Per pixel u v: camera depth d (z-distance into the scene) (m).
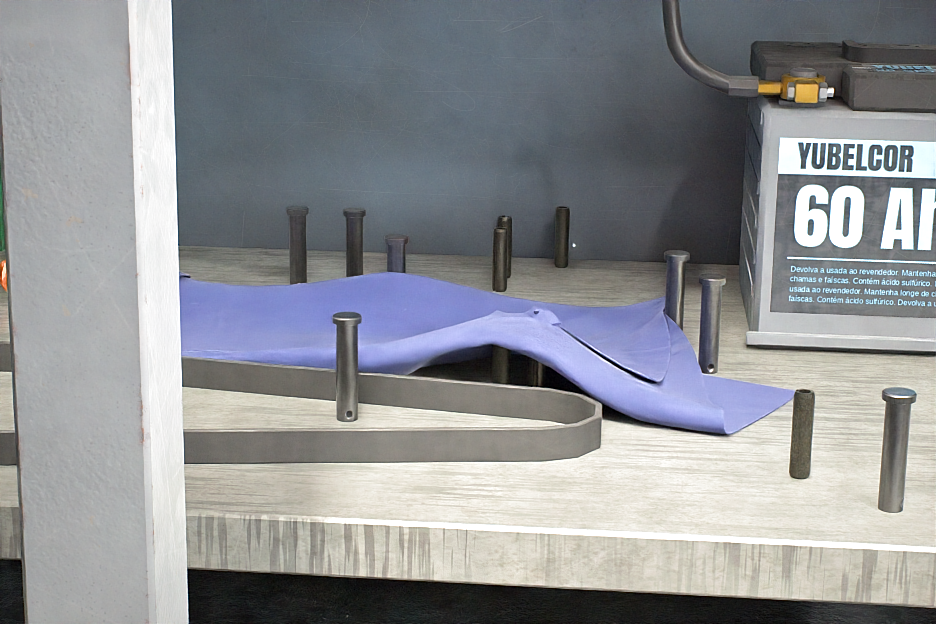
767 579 0.831
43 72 0.551
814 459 0.935
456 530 0.841
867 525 0.846
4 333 1.149
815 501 0.876
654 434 0.971
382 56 1.370
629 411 0.978
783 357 1.118
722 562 0.831
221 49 1.381
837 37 1.332
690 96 1.354
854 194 1.102
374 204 1.399
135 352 0.571
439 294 1.165
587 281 1.303
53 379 0.576
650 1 1.339
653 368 1.079
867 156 1.096
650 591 0.839
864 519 0.853
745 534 0.833
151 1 0.561
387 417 0.993
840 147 1.096
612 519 0.849
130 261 0.564
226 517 0.851
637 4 1.341
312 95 1.383
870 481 0.904
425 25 1.360
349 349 0.973
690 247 1.383
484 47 1.360
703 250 1.383
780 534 0.833
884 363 1.108
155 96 0.570
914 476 0.912
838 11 1.327
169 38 0.585
